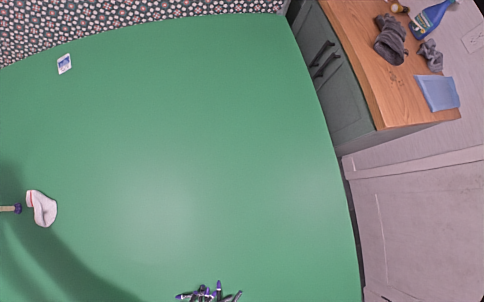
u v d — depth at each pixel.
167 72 0.594
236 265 0.486
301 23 0.763
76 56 0.582
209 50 0.628
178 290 0.456
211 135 0.560
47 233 0.445
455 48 0.459
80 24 0.543
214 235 0.499
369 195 1.128
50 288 0.407
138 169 0.518
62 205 0.471
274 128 0.583
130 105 0.558
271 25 0.684
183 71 0.600
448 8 0.423
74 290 0.419
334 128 0.714
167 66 0.599
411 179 0.800
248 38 0.656
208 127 0.564
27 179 0.471
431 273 0.657
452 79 0.507
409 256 0.812
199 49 0.625
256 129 0.577
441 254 0.616
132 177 0.512
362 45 0.501
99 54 0.590
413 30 0.559
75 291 0.418
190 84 0.591
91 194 0.488
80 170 0.499
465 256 0.492
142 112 0.556
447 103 0.491
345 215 0.543
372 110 0.479
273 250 0.503
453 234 0.566
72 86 0.554
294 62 0.650
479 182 0.452
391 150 0.915
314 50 0.735
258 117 0.587
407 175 0.824
